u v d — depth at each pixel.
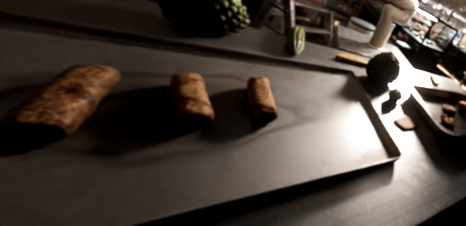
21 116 0.134
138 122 0.183
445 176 0.342
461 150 0.449
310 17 1.940
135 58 0.238
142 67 0.232
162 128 0.189
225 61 0.310
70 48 0.210
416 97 0.499
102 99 0.185
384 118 0.404
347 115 0.346
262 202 0.181
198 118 0.199
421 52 2.842
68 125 0.146
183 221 0.147
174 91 0.207
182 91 0.209
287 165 0.218
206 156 0.187
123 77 0.211
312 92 0.353
